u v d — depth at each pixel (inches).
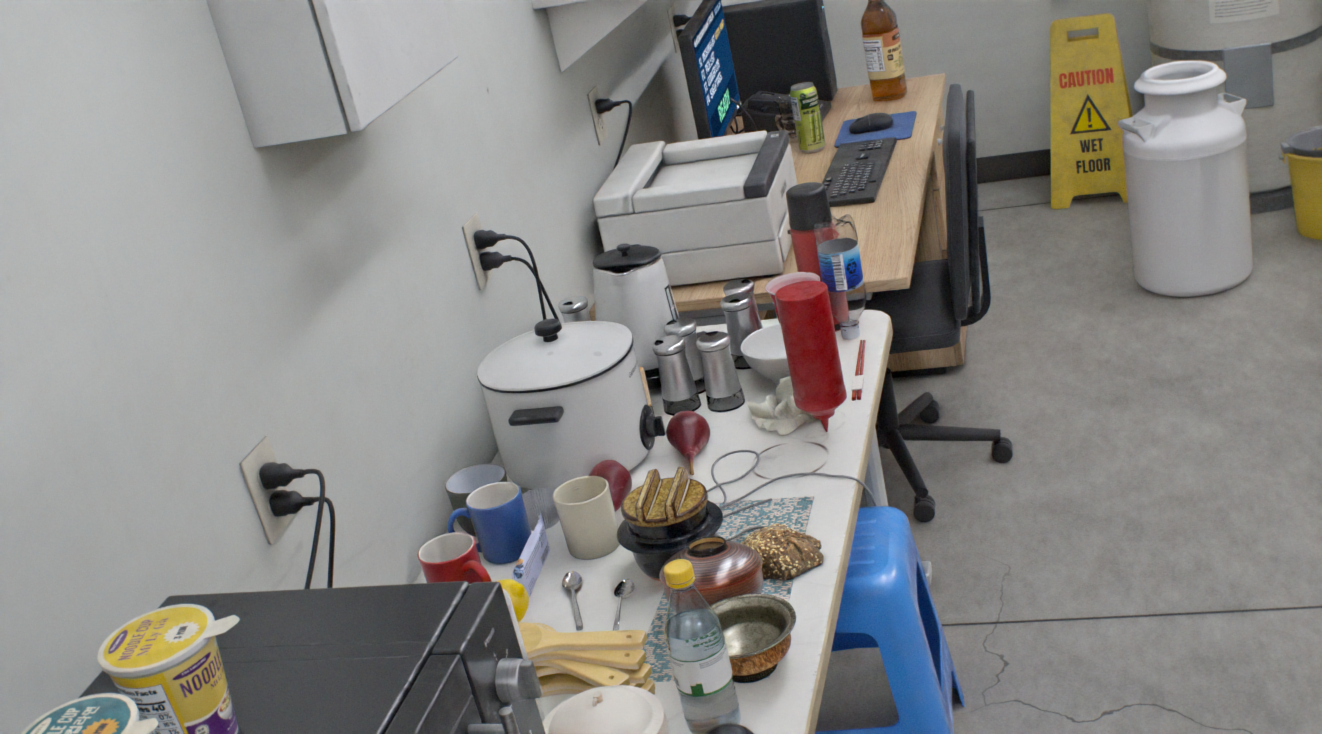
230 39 71.03
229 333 69.83
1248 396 143.92
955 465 143.65
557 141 116.38
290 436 74.24
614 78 132.37
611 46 132.39
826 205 101.36
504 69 106.91
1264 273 168.65
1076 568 123.83
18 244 56.41
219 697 47.18
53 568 56.61
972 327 171.69
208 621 46.98
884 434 142.85
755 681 69.49
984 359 163.44
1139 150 162.50
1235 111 162.22
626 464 90.14
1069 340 163.36
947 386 159.34
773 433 92.34
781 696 68.15
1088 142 197.43
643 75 141.40
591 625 76.83
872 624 96.46
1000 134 212.72
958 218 124.48
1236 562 119.82
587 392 87.39
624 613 77.22
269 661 52.08
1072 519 130.73
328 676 50.40
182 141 67.54
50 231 58.26
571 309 106.19
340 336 80.13
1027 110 210.35
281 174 75.72
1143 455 138.05
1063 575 123.31
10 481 54.81
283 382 74.08
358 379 81.63
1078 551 126.04
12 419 55.22
